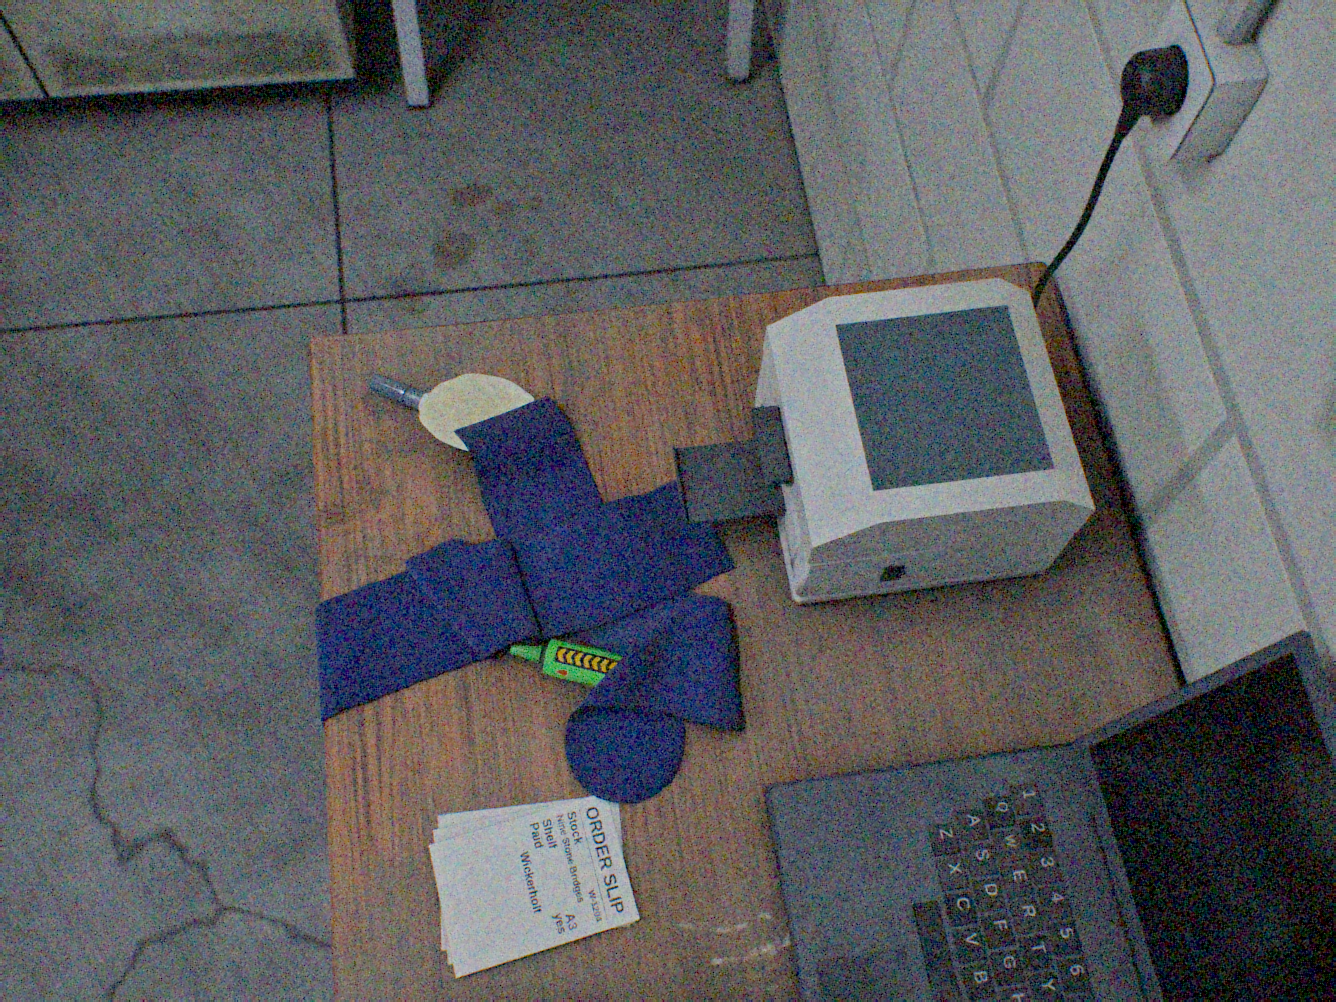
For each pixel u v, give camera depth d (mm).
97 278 1926
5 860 1595
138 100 2042
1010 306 922
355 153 2041
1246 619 899
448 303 1942
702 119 2105
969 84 1297
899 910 873
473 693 933
